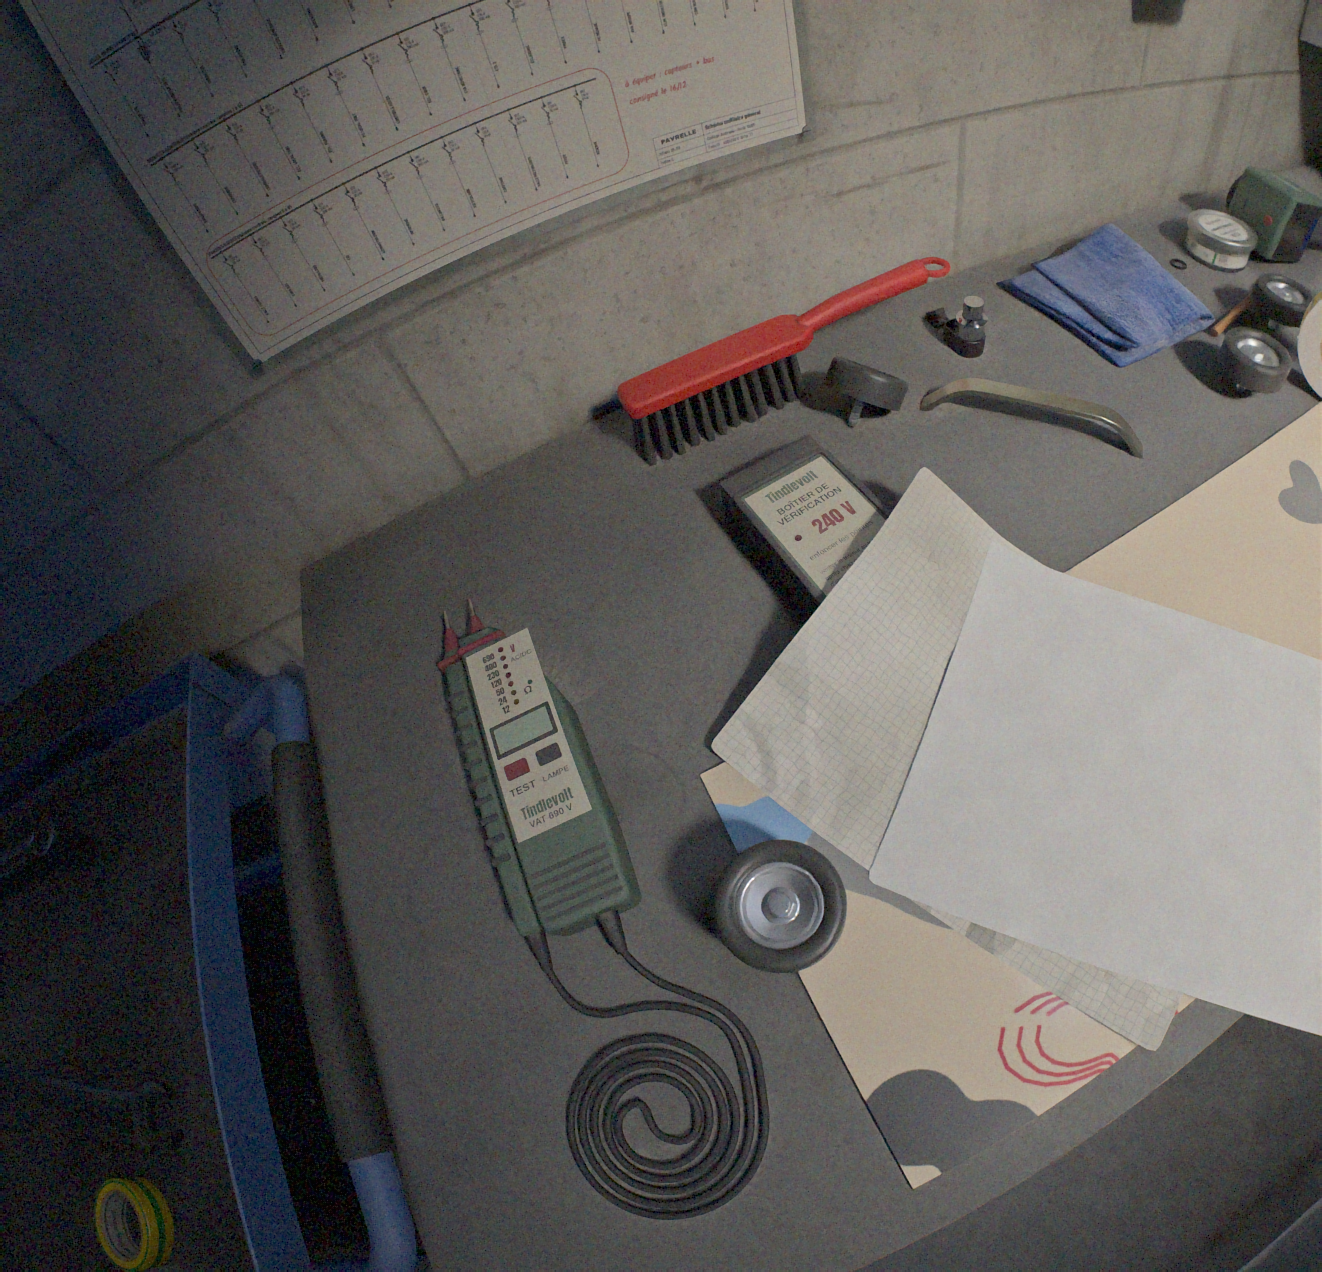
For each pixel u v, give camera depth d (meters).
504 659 0.391
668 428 0.495
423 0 0.269
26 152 0.217
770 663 0.390
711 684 0.389
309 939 0.273
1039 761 0.322
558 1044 0.286
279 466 0.445
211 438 0.401
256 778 0.690
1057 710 0.335
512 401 0.502
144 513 0.409
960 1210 0.212
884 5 0.370
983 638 0.364
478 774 0.354
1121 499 0.408
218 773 0.368
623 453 0.512
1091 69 0.459
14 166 0.217
